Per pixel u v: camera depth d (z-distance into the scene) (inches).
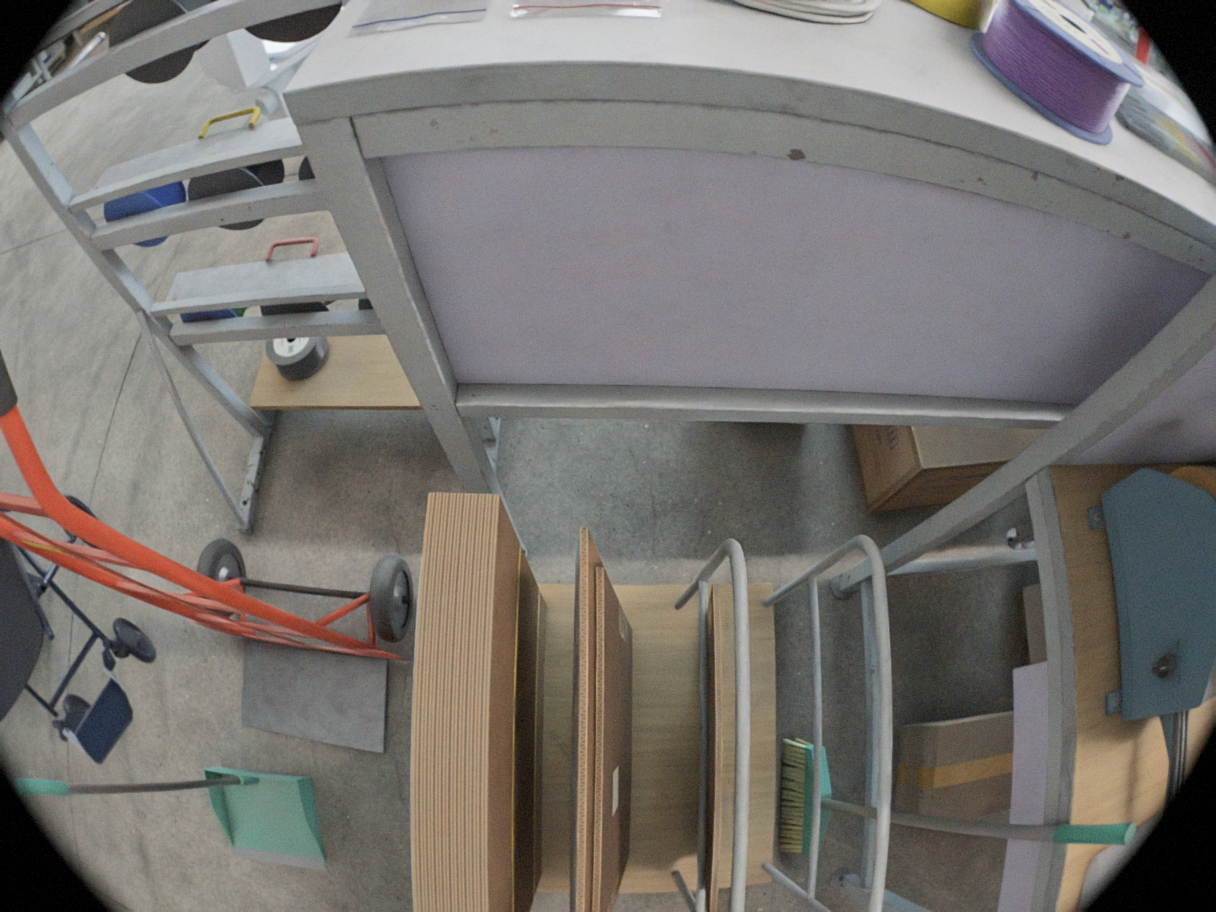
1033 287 19.15
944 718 47.23
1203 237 12.67
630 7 13.06
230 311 40.50
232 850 40.55
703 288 21.13
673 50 12.05
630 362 25.77
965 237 17.38
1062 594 21.94
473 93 12.55
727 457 58.29
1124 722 18.36
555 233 18.72
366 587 52.69
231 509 51.73
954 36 14.05
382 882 40.99
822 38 12.82
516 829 27.23
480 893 18.21
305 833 42.29
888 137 13.06
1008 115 12.12
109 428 59.12
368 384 54.98
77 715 39.76
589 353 25.18
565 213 17.90
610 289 21.33
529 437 58.96
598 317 22.89
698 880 30.73
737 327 23.23
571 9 12.97
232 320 40.27
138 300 35.36
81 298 68.06
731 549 30.27
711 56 11.99
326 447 58.32
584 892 19.67
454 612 23.01
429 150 14.17
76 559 26.78
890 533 55.08
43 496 13.82
